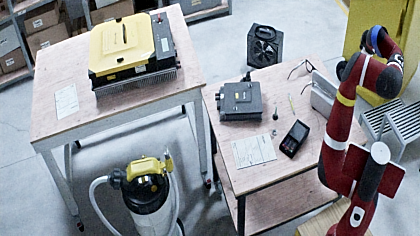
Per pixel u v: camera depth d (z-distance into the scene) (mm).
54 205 2629
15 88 3409
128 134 3004
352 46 2980
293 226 2483
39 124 1978
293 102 2020
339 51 3490
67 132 1972
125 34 2099
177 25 2420
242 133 1912
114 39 2079
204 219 2547
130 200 1924
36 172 2807
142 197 1932
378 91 1318
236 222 2121
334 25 3727
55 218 2564
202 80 2114
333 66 3370
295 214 2130
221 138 1899
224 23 3787
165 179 2003
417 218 2422
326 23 3748
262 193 2223
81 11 4089
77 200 2655
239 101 1948
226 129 1932
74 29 3495
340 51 3489
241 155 1833
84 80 2165
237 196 1730
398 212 2471
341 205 1834
